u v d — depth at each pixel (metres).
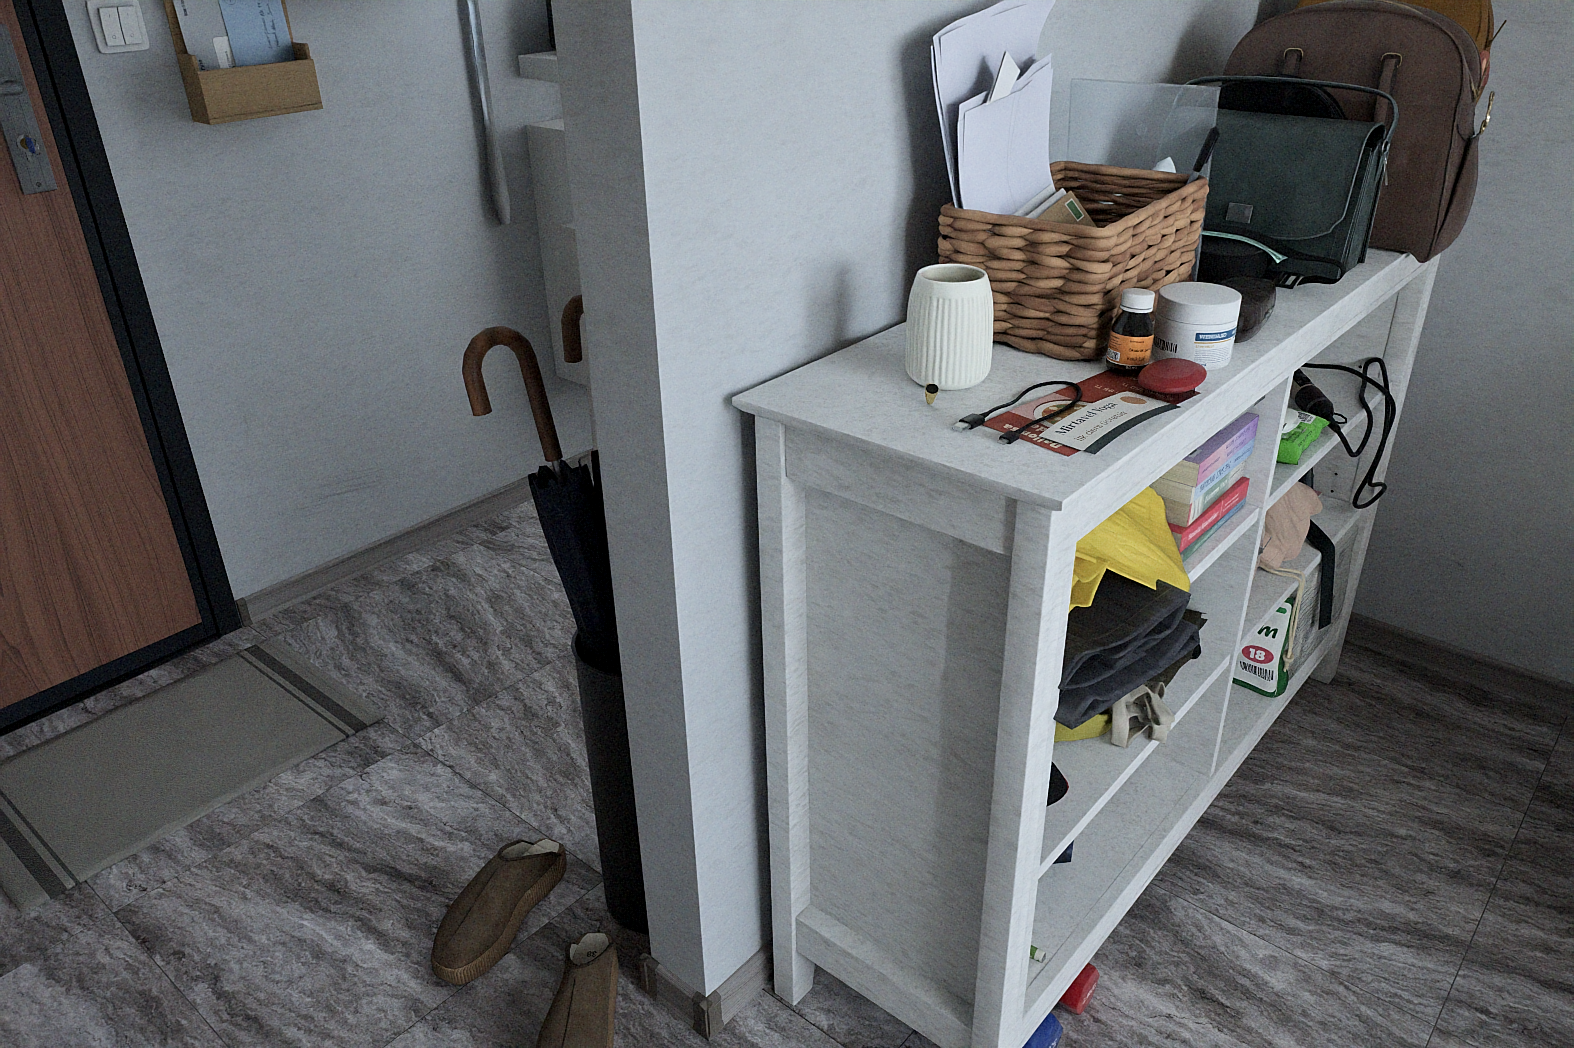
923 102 1.253
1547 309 1.823
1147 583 1.200
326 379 2.341
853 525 1.160
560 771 1.941
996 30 1.233
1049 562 0.978
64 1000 1.549
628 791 1.504
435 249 2.442
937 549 1.098
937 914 1.304
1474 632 2.082
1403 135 1.468
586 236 1.063
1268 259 1.465
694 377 1.106
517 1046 1.473
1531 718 2.014
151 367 2.065
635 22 0.929
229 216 2.100
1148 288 1.254
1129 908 1.654
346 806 1.875
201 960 1.604
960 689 1.148
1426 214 1.489
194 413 2.158
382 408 2.458
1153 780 1.662
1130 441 1.021
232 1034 1.497
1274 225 1.441
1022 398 1.113
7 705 2.052
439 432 2.587
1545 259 1.800
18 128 1.801
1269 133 1.430
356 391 2.400
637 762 1.357
